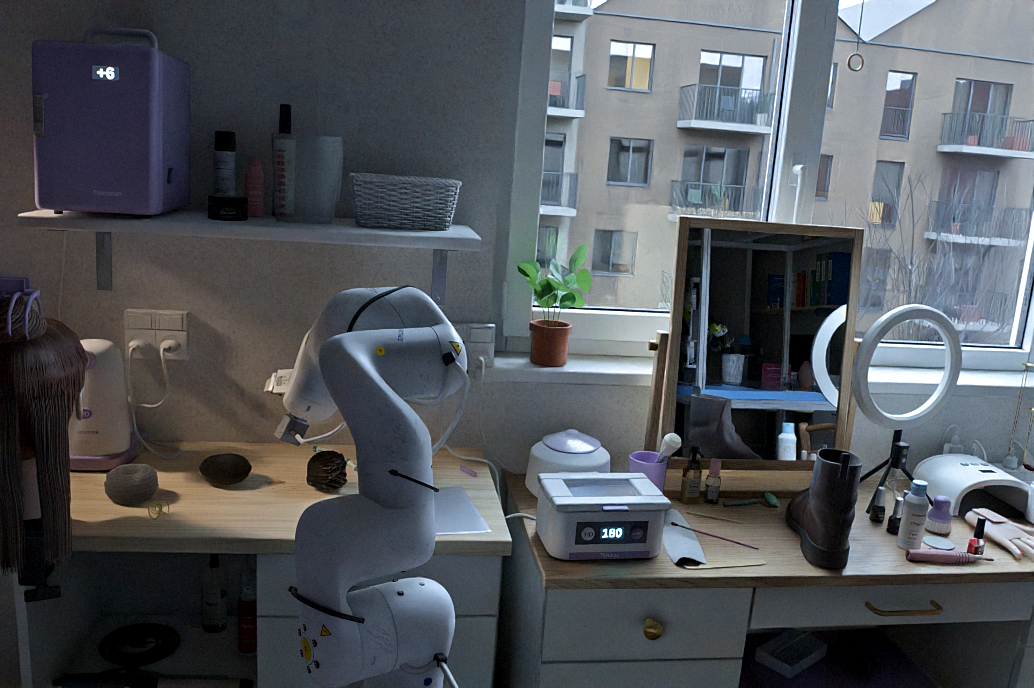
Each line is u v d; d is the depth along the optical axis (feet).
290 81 5.282
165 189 4.669
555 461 5.420
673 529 5.134
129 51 4.310
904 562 4.962
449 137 5.488
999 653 5.355
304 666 4.731
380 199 4.911
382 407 3.076
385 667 3.061
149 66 4.339
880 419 5.675
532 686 4.870
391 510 3.073
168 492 4.810
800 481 6.031
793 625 4.865
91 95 4.327
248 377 5.636
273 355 5.629
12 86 5.062
